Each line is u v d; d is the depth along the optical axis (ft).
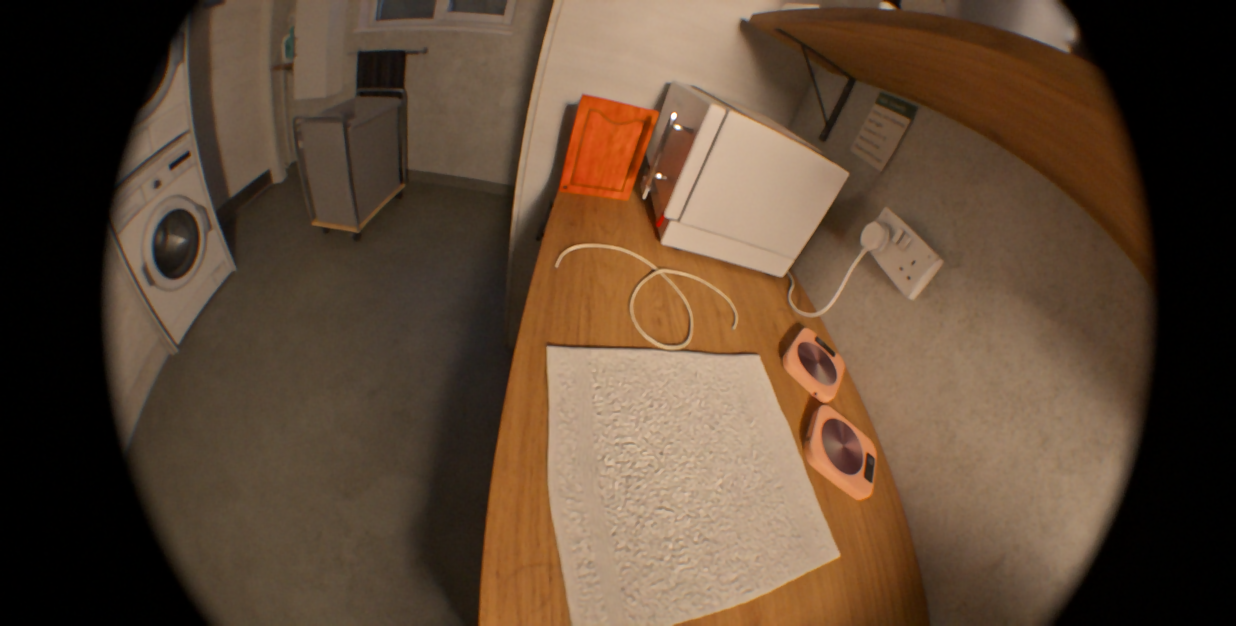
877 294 1.571
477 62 5.204
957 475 0.849
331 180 3.960
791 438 1.200
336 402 2.994
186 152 1.323
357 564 1.903
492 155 6.752
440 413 3.526
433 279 4.963
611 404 1.095
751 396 1.309
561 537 0.737
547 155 2.724
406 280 4.743
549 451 0.909
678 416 1.139
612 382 1.164
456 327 4.489
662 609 0.647
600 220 1.969
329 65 3.949
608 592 0.656
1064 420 0.411
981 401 0.842
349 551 1.954
